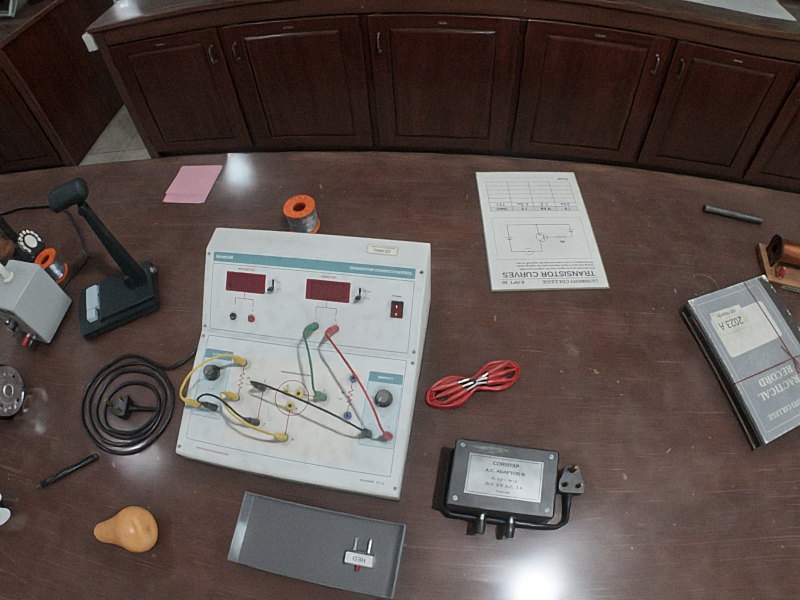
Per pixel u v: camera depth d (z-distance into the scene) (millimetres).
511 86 1913
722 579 532
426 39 1771
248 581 579
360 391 660
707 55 1599
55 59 2176
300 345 689
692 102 1803
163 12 1684
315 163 1020
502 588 564
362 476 621
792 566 527
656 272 822
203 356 696
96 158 2578
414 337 667
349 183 978
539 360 742
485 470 588
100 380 750
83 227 970
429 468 660
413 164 1000
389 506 633
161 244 919
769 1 1545
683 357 727
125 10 1780
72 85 2360
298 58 1888
